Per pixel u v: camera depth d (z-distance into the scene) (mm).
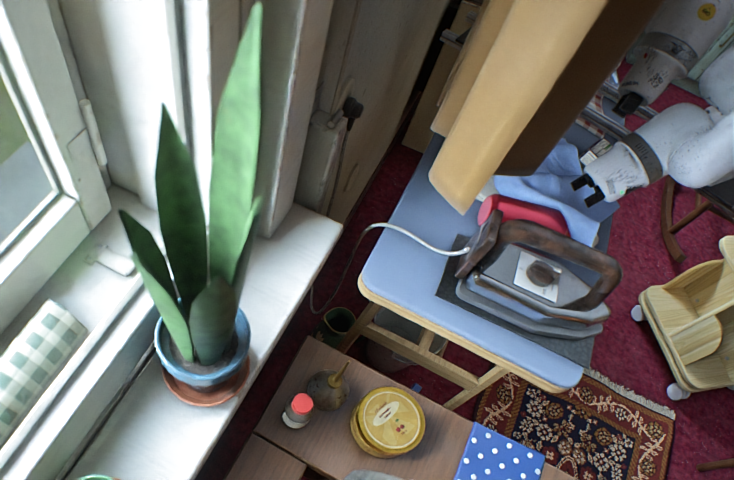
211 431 528
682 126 480
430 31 1243
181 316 348
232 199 325
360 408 606
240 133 274
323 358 683
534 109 349
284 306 597
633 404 1404
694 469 1310
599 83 379
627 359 1485
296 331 1553
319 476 758
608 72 367
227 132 277
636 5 306
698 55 456
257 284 612
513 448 615
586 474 1317
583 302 549
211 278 422
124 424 533
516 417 1402
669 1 466
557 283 560
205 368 471
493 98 376
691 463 1319
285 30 368
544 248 511
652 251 1688
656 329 1431
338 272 1652
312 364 679
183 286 432
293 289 608
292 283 612
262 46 393
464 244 649
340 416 644
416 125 1647
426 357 822
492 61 361
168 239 370
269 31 377
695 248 1696
